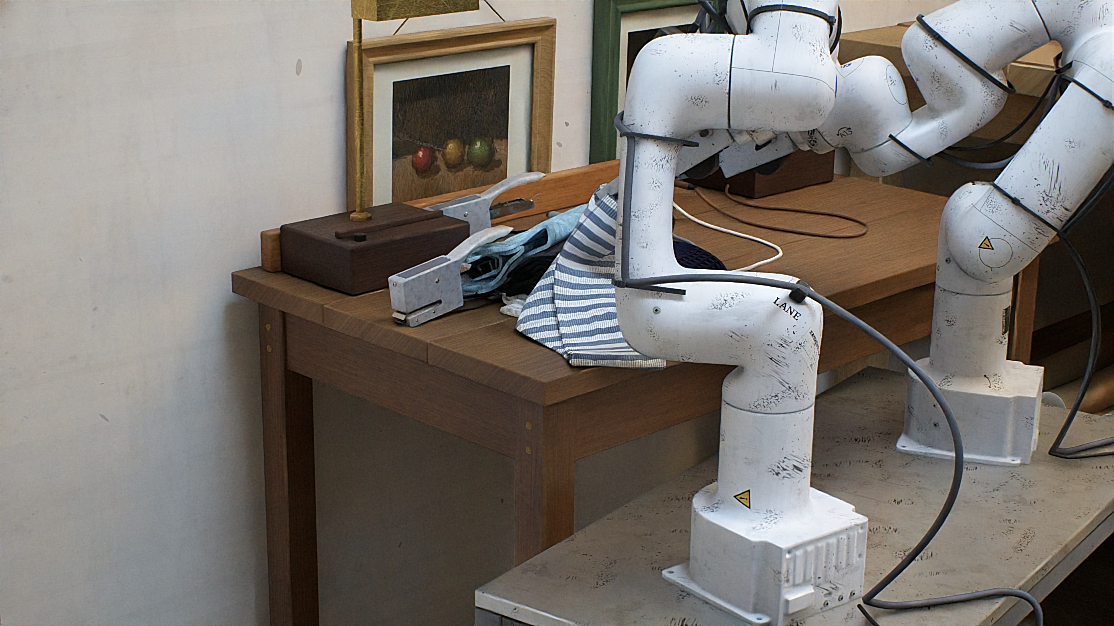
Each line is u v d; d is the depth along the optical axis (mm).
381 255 1967
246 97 2028
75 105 1879
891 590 1613
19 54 1822
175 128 1971
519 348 1792
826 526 1560
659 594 1600
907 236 2231
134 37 1911
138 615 2080
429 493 2366
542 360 1758
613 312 1801
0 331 1876
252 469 2151
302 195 2113
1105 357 3018
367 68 2114
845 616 1563
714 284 1534
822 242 2198
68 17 1851
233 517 2146
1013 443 1903
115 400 1994
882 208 2369
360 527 2293
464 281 1898
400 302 1845
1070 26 1806
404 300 1839
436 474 2367
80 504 1992
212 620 2158
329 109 2113
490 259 1928
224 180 2032
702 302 1527
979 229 1777
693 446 2734
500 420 1794
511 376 1729
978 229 1778
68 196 1897
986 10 1810
